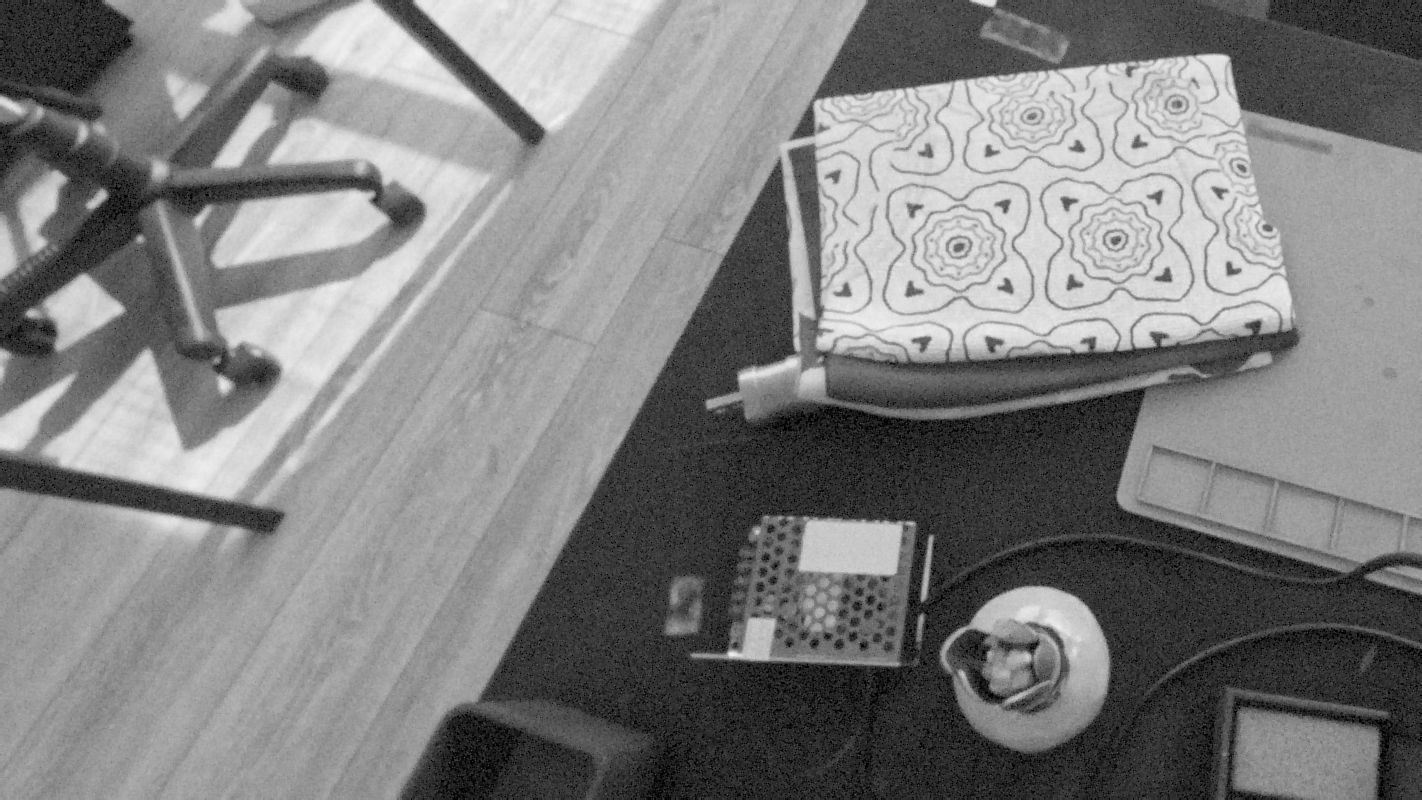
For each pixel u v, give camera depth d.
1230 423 0.418
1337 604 0.391
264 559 1.099
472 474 1.143
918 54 0.497
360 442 1.155
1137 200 0.450
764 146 1.336
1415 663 0.383
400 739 1.028
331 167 1.184
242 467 1.140
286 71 1.302
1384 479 0.410
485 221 1.278
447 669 1.057
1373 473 0.411
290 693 1.043
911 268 0.433
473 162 1.314
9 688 1.039
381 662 1.058
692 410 0.417
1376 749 0.347
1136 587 0.392
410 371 1.193
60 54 1.297
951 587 0.388
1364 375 0.428
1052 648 0.280
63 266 1.128
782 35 1.413
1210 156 0.462
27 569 1.088
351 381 1.186
